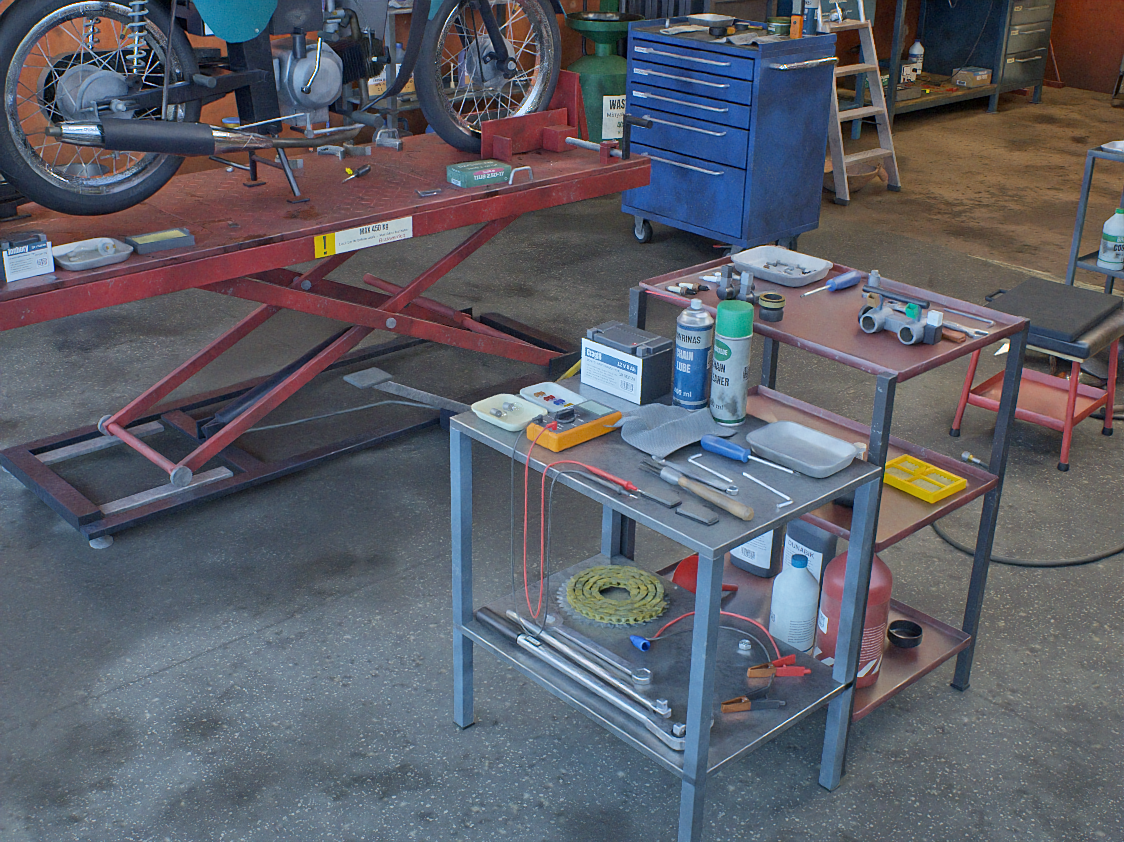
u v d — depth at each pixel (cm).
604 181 397.4
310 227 332.9
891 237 582.9
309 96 347.1
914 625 273.4
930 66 869.7
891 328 240.3
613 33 622.3
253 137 333.4
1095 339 363.2
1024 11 828.1
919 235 586.7
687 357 239.0
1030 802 246.9
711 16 552.2
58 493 335.6
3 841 232.4
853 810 244.4
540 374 432.6
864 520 226.0
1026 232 594.8
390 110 359.5
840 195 629.9
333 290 413.3
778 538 292.4
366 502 350.5
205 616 299.5
